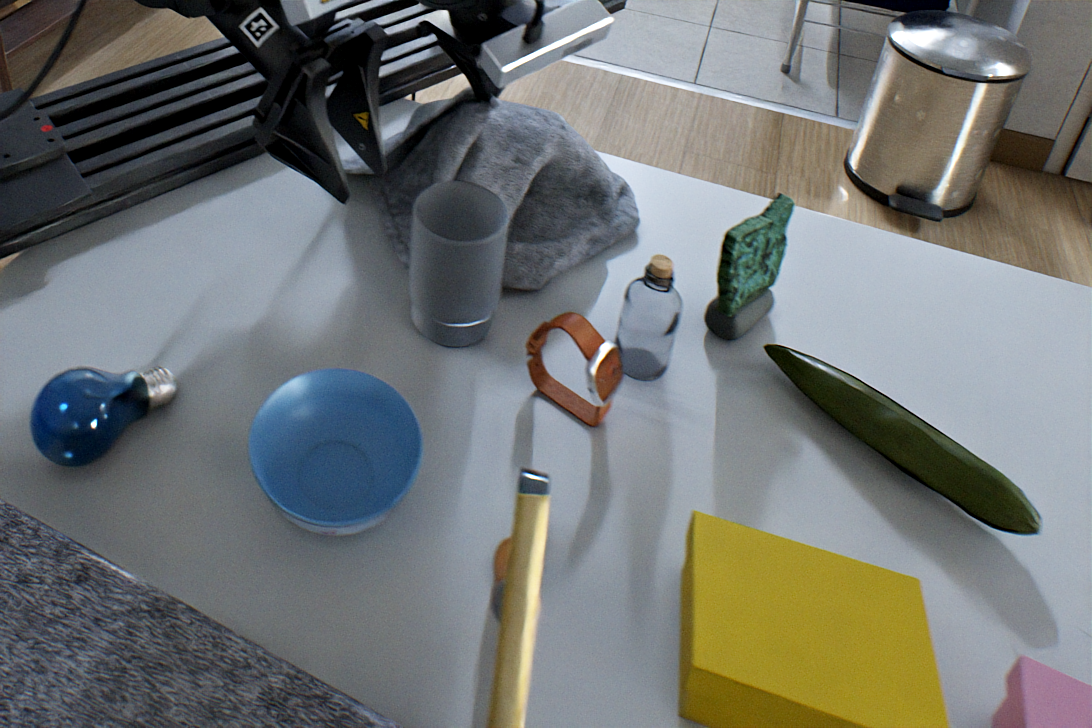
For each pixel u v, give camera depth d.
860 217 1.904
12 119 0.851
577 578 0.542
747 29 2.595
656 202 0.837
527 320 0.714
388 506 0.538
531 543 0.405
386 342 0.695
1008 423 0.636
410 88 0.982
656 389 0.659
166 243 0.787
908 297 0.737
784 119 2.211
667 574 0.544
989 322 0.715
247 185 0.856
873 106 1.927
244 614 0.523
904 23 1.872
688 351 0.689
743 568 0.494
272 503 0.549
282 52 0.713
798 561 0.497
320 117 0.691
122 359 0.680
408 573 0.544
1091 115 1.943
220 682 0.440
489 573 0.544
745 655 0.456
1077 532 0.568
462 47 0.670
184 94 0.920
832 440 0.623
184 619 0.465
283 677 0.442
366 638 0.512
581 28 0.614
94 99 0.909
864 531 0.568
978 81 1.721
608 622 0.520
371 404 0.622
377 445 0.608
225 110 0.893
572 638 0.513
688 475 0.600
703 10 2.693
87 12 2.667
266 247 0.784
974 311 0.725
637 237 0.797
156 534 0.564
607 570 0.546
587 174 0.765
